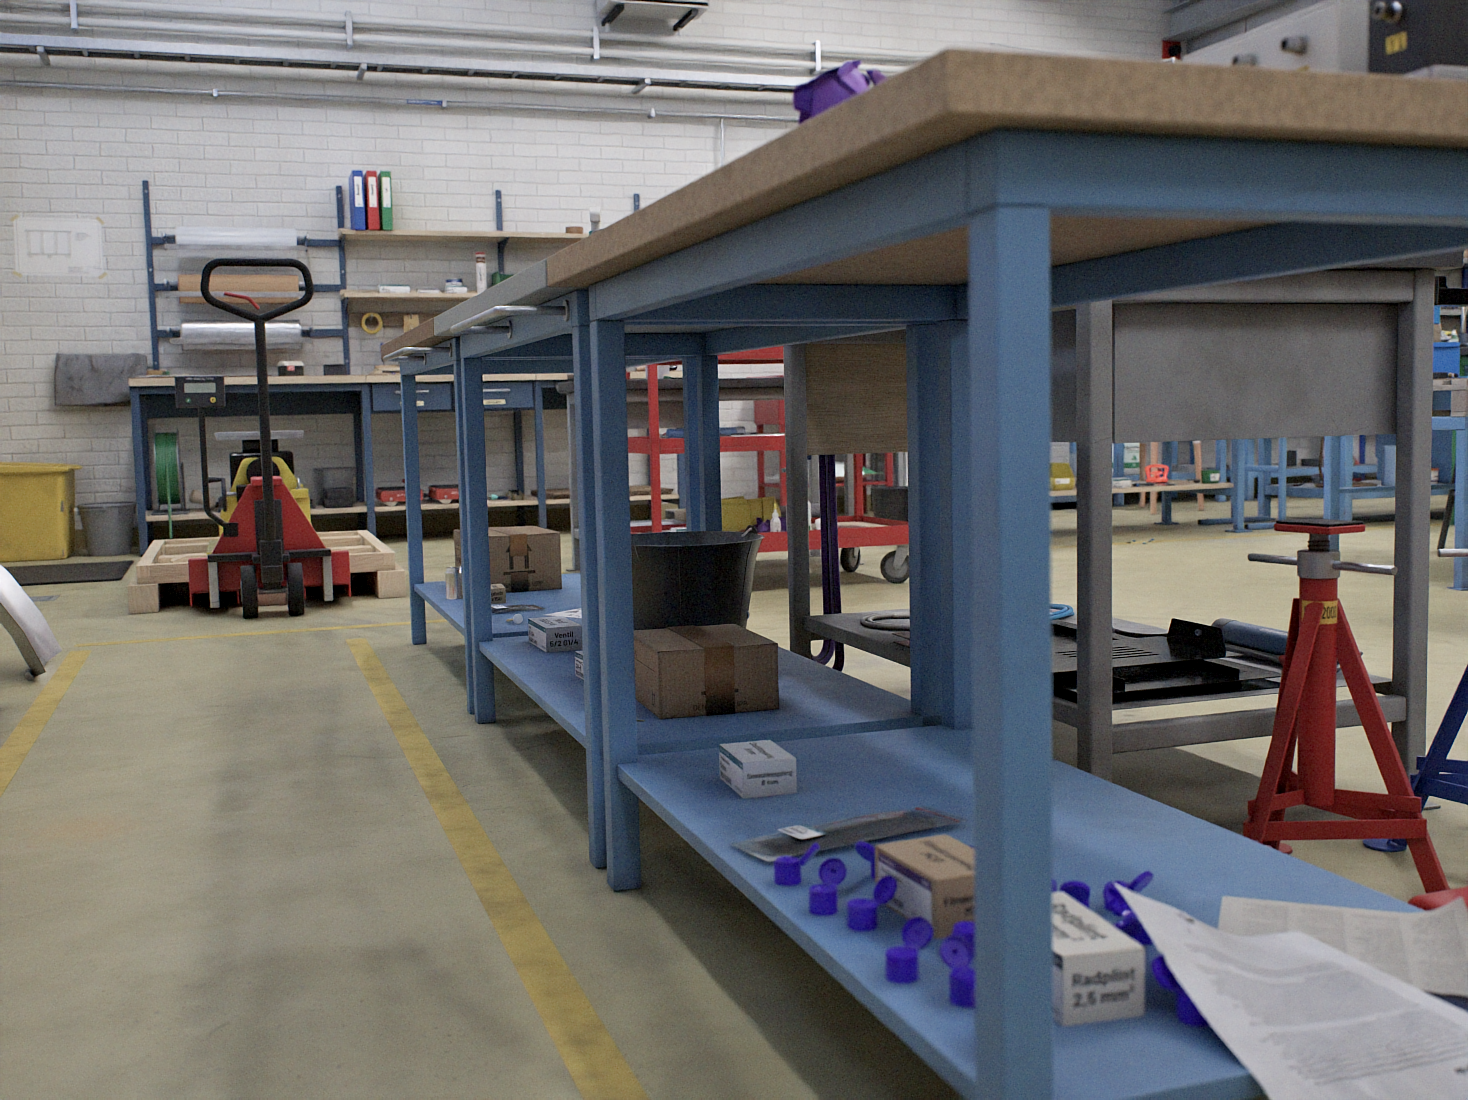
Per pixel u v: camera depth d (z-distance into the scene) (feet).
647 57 28.314
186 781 8.903
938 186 3.298
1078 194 3.116
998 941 3.210
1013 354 3.094
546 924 6.252
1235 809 7.763
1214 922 4.436
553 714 7.934
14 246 25.233
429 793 8.477
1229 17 30.306
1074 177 3.110
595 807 6.971
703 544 8.922
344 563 17.044
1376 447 27.202
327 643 14.297
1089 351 6.901
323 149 26.763
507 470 28.313
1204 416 7.322
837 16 29.808
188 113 25.976
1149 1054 3.549
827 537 11.144
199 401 16.379
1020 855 3.193
